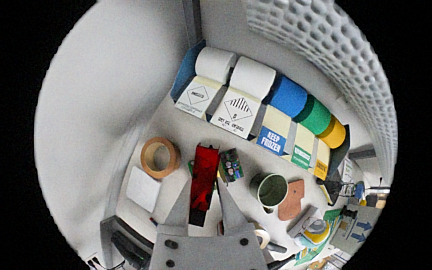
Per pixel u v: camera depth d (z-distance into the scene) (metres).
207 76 0.259
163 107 0.325
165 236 0.051
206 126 0.313
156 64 0.245
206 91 0.257
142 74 0.221
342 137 0.178
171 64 0.303
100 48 0.071
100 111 0.149
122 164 0.283
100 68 0.099
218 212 0.259
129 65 0.165
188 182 0.147
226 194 0.128
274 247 0.187
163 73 0.296
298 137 0.238
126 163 0.303
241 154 0.297
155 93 0.316
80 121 0.101
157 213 0.250
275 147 0.229
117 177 0.267
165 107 0.325
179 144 0.300
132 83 0.206
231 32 0.213
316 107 0.188
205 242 0.051
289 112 0.231
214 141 0.304
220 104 0.250
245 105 0.251
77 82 0.063
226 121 0.240
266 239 0.190
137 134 0.319
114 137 0.220
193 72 0.276
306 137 0.239
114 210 0.256
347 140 0.170
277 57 0.228
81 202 0.101
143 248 0.203
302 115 0.234
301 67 0.207
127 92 0.206
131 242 0.198
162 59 0.252
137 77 0.211
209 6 0.139
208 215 0.256
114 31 0.071
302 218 0.239
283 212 0.248
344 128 0.180
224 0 0.112
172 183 0.275
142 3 0.061
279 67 0.257
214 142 0.303
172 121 0.315
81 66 0.055
